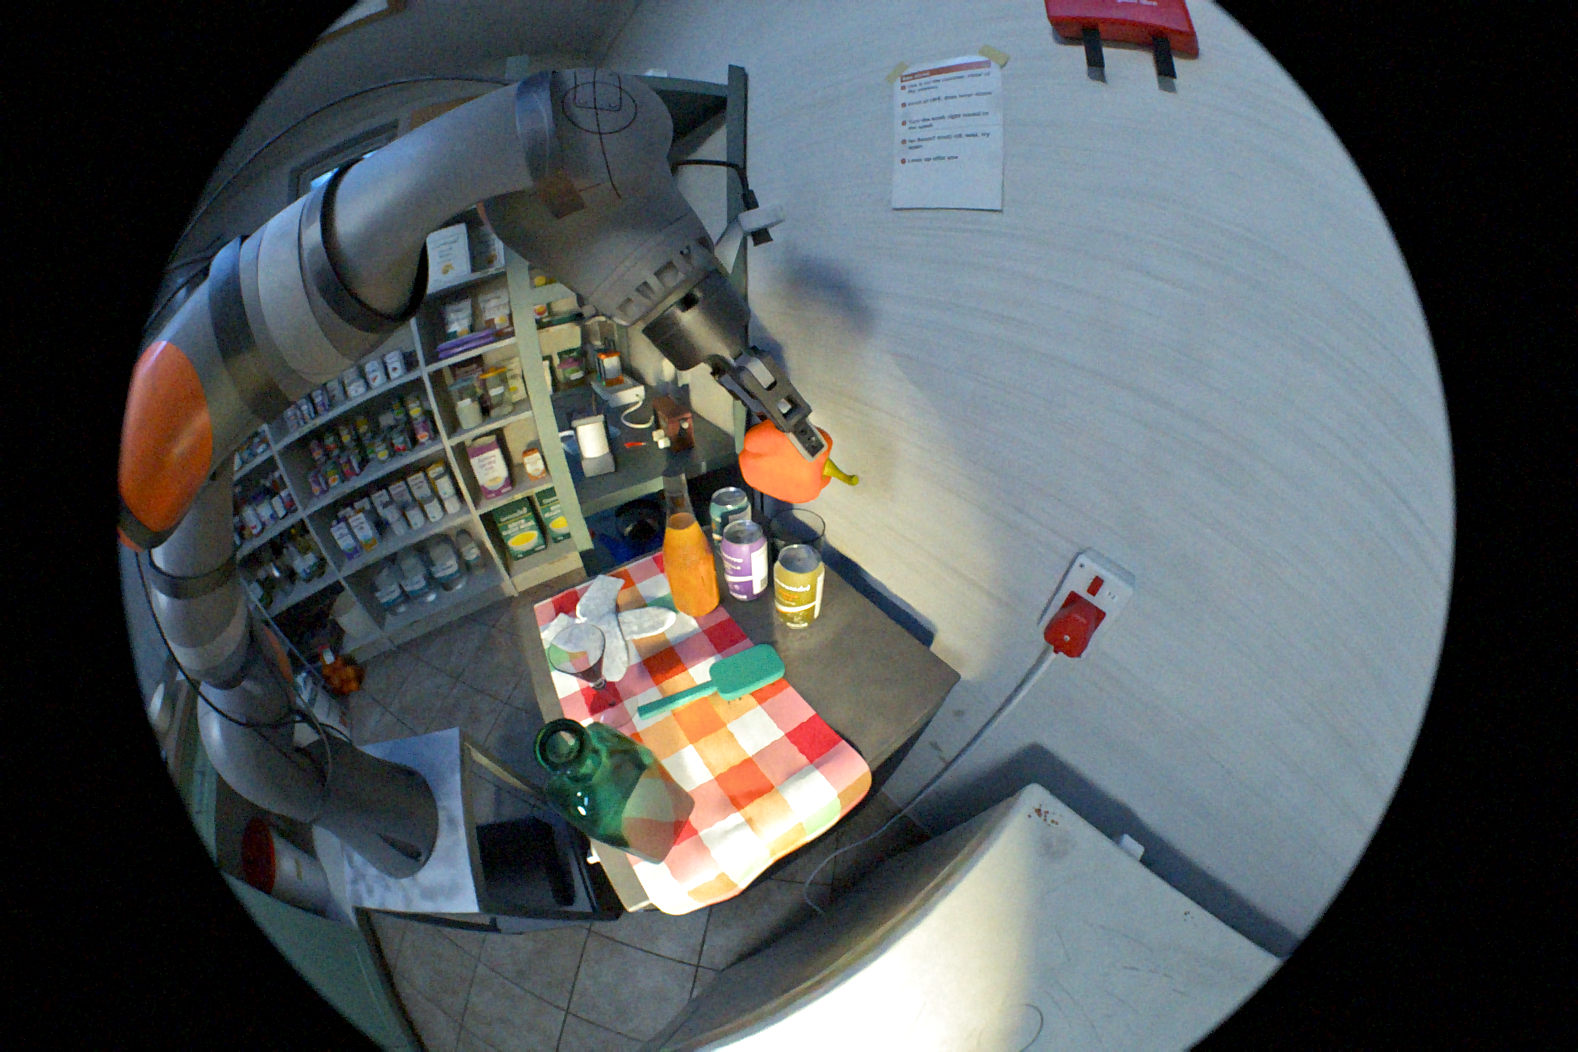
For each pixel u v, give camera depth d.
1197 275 0.161
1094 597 0.327
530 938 0.503
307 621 1.020
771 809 0.337
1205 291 0.161
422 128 0.068
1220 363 0.175
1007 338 0.350
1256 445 0.165
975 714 0.576
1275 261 0.086
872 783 0.579
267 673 0.141
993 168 0.260
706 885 0.274
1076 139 0.179
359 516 1.011
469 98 0.506
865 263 0.454
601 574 0.632
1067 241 0.249
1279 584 0.159
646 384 1.306
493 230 0.164
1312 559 0.122
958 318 0.387
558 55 0.661
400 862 0.234
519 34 0.413
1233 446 0.187
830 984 0.182
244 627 0.106
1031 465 0.383
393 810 0.275
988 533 0.462
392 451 1.129
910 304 0.430
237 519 0.525
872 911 0.365
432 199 0.093
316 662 0.911
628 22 0.537
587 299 0.222
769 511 0.923
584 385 1.356
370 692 1.021
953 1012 0.132
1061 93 0.155
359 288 0.098
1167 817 0.267
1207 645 0.237
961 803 0.680
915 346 0.452
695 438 0.911
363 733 0.851
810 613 0.528
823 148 0.404
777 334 0.662
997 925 0.207
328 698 0.765
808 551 0.522
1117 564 0.322
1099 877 0.214
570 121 0.107
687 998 0.458
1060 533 0.376
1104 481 0.315
